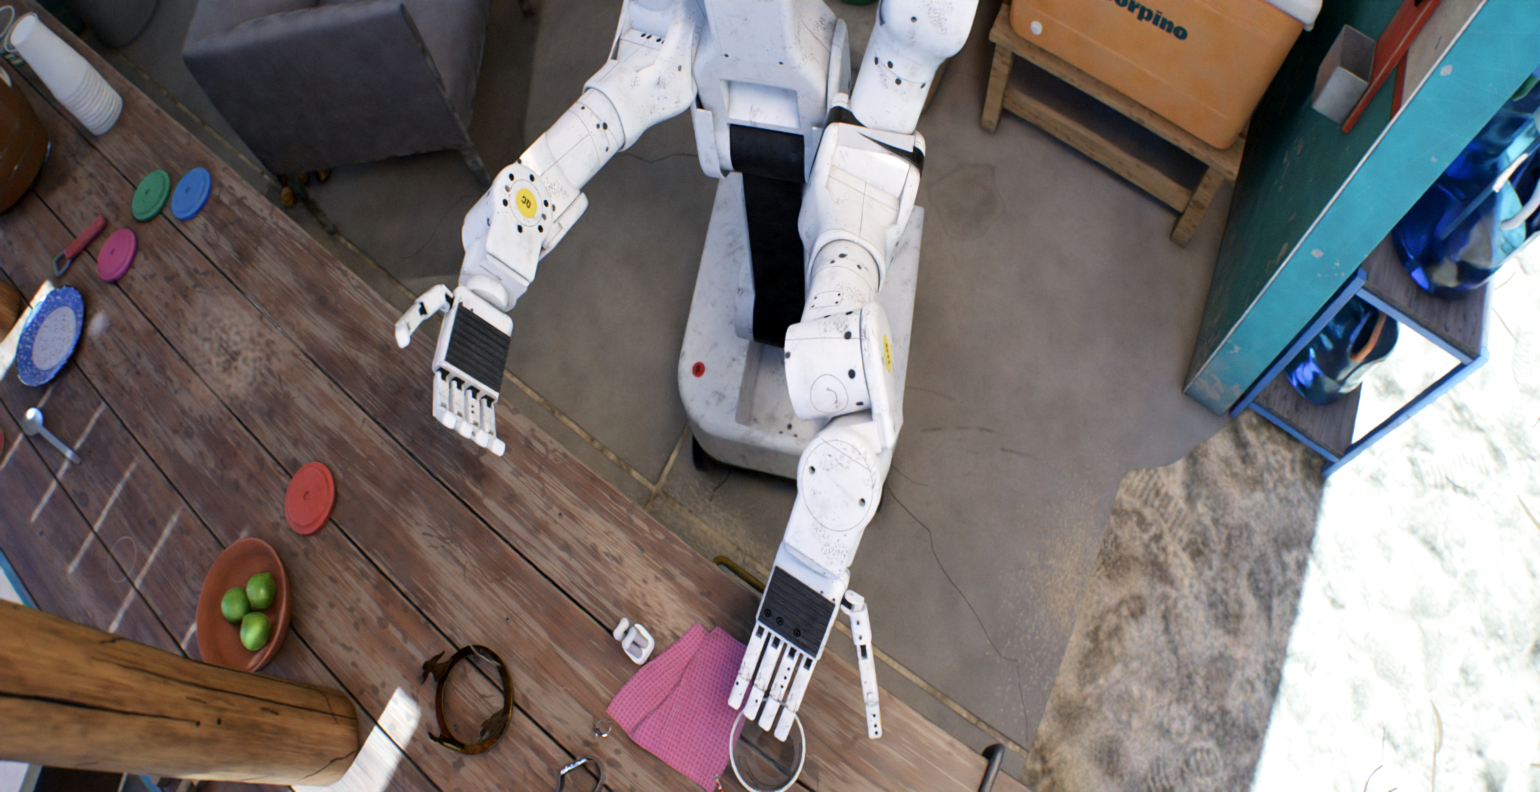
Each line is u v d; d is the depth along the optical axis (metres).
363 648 1.035
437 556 1.073
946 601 1.896
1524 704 1.681
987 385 2.066
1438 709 1.703
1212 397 1.950
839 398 0.736
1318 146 1.499
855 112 0.904
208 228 1.301
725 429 1.671
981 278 2.167
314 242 1.267
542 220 0.885
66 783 1.695
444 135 2.036
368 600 1.058
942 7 0.755
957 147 2.312
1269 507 1.900
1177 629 1.824
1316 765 1.688
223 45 1.711
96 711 0.585
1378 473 1.903
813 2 0.983
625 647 0.919
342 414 1.156
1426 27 1.110
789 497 2.006
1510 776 1.631
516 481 1.102
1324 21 1.752
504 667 1.010
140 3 2.779
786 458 1.686
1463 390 1.960
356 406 1.159
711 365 1.717
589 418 2.110
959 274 2.176
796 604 0.806
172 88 2.683
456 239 2.330
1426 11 1.103
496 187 0.845
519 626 1.035
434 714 1.001
